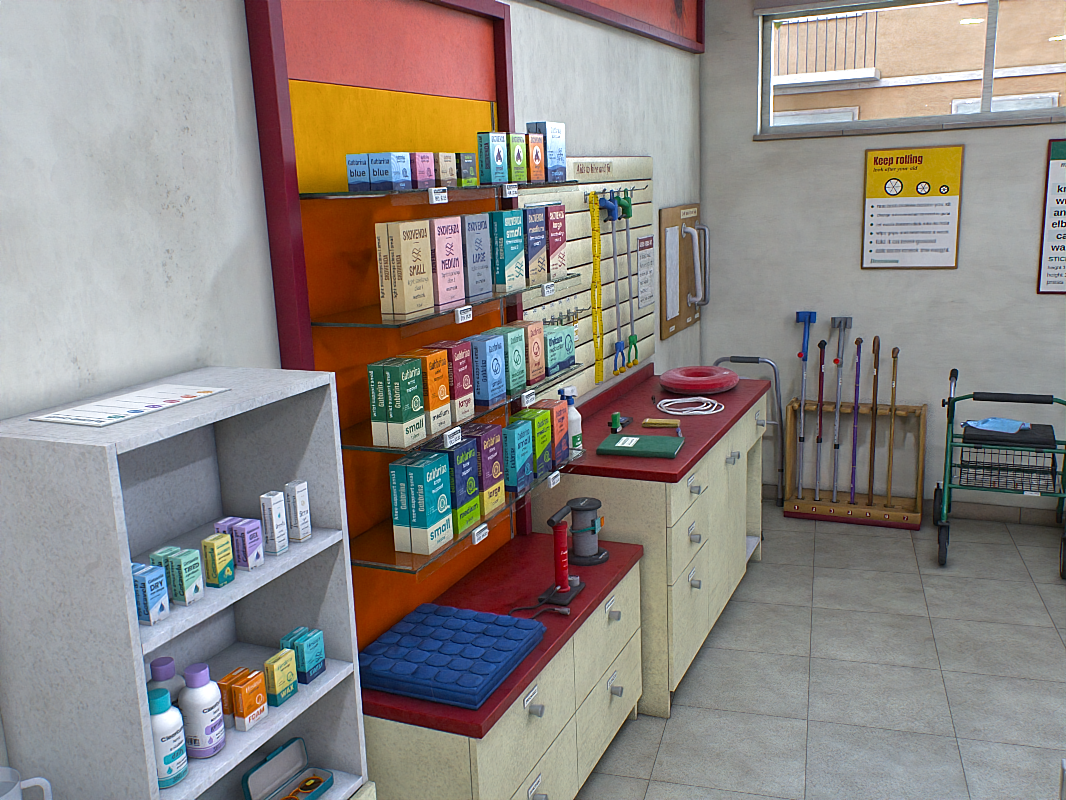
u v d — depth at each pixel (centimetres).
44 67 165.6
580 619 275.8
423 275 226.6
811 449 540.9
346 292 241.4
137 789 154.9
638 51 432.6
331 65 231.6
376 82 248.6
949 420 457.4
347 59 237.2
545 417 294.7
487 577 303.7
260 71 209.3
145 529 189.0
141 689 151.0
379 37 248.8
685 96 500.9
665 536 324.8
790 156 513.2
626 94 421.7
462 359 245.7
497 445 266.2
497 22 303.1
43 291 167.3
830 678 361.3
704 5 504.5
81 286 174.1
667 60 470.7
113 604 148.4
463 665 237.5
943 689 351.5
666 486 321.1
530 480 287.2
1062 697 344.3
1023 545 477.7
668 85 474.3
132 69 182.0
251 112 211.0
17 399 164.0
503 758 237.8
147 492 188.9
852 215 507.2
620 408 409.1
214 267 203.3
